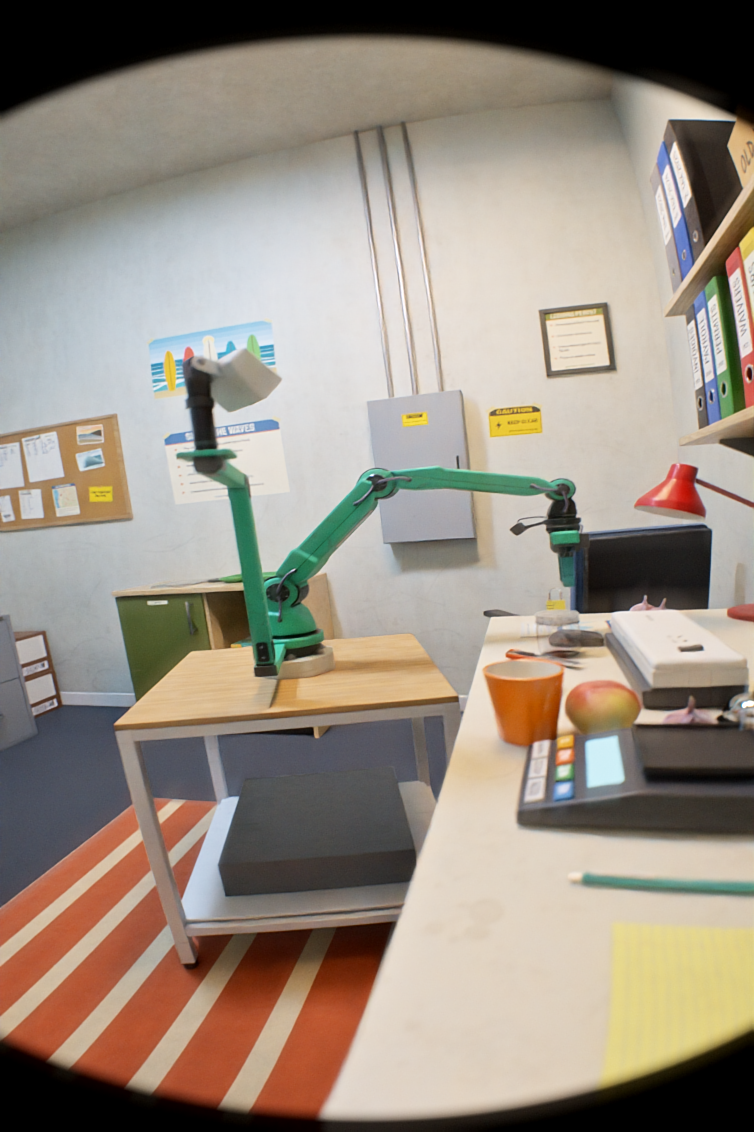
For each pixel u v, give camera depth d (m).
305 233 2.358
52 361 2.758
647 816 0.437
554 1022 0.262
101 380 2.709
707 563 1.588
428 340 2.322
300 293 2.411
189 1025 0.901
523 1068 0.231
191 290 2.524
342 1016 0.918
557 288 2.167
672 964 0.287
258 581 1.000
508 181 2.127
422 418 2.279
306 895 1.121
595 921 0.343
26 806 1.854
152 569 2.815
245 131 2.142
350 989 0.988
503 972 0.306
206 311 2.524
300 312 2.425
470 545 2.425
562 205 2.099
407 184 2.221
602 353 2.166
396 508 2.366
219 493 2.658
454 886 0.398
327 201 2.310
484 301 2.242
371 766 2.039
